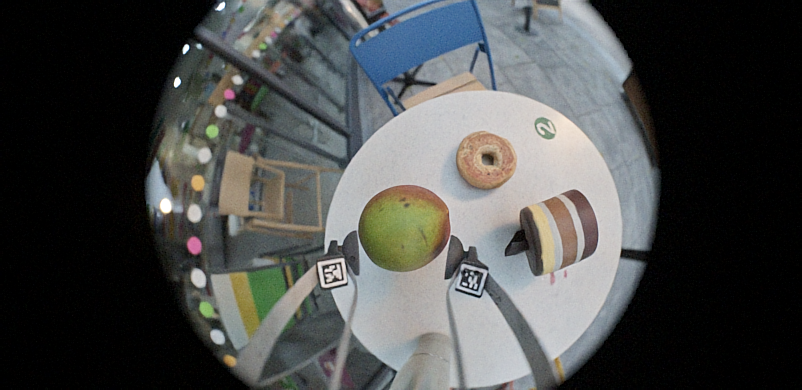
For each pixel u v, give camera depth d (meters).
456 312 0.184
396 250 0.112
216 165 1.201
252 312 0.306
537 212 0.126
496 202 0.204
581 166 0.155
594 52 0.533
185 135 2.792
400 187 0.152
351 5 0.456
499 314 0.159
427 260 0.127
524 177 0.194
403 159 0.272
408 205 0.121
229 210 0.414
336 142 1.413
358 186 0.295
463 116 0.248
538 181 0.184
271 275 0.486
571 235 0.090
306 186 1.456
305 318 0.551
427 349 0.144
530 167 0.193
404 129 0.285
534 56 0.866
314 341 0.500
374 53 0.374
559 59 0.757
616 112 0.467
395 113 0.543
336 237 0.290
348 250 0.110
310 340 0.502
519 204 0.190
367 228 0.129
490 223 0.201
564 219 0.101
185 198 2.755
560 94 0.747
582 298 0.103
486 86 0.993
